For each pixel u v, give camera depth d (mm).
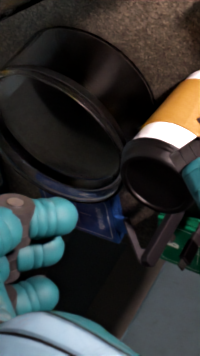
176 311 1839
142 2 561
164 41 574
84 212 757
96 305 1869
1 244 188
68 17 615
